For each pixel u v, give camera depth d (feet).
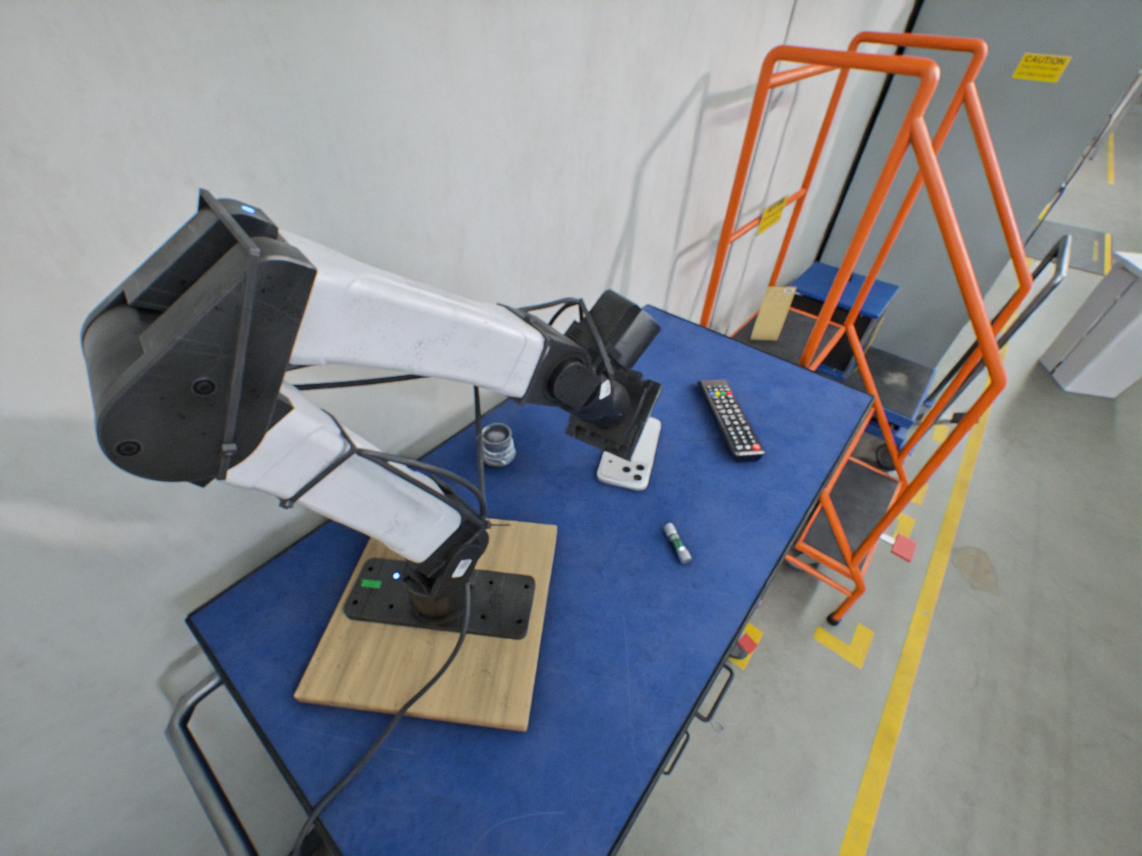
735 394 2.742
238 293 0.673
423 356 1.017
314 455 0.970
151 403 0.679
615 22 2.293
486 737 1.487
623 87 2.541
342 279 0.807
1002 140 5.912
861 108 6.121
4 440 1.300
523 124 2.149
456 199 2.057
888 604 5.412
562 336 1.312
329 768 1.420
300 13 1.370
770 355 3.035
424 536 1.322
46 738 1.759
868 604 5.405
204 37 1.242
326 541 1.974
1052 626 5.280
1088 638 5.194
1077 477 6.899
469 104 1.902
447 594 1.498
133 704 1.970
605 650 1.687
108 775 2.033
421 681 1.550
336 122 1.567
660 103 2.851
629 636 1.725
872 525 5.234
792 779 4.205
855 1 4.403
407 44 1.625
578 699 1.572
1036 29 5.313
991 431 7.562
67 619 1.628
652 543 2.010
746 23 3.172
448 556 1.417
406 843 1.304
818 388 2.803
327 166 1.606
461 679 1.557
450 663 1.492
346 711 1.529
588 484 2.231
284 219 1.579
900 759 4.336
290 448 0.908
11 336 1.221
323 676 1.553
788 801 4.092
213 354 0.695
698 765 4.260
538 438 2.441
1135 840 3.973
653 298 3.983
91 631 1.707
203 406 0.725
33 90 1.073
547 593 1.826
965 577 5.685
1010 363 8.940
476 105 1.927
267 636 1.691
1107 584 5.671
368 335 0.904
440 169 1.934
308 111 1.493
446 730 1.498
